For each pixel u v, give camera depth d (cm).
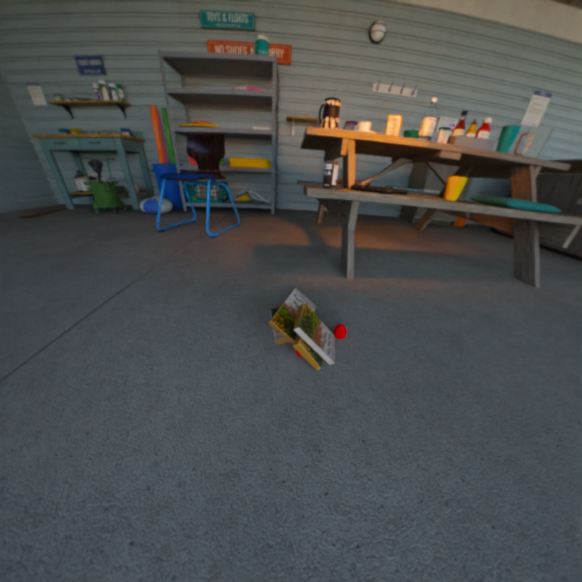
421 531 28.8
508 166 135.0
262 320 74.6
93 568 23.3
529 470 35.8
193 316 73.8
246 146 262.5
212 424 42.0
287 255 134.0
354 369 57.5
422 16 198.0
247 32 204.4
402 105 241.7
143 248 132.2
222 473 34.6
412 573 25.0
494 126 253.3
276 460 37.1
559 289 115.1
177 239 152.4
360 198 88.7
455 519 30.0
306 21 200.6
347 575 24.8
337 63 219.7
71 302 75.3
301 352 54.3
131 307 75.6
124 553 24.9
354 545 27.5
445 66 220.7
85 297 79.0
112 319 68.7
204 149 168.5
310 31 204.5
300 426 43.0
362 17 199.2
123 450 35.9
